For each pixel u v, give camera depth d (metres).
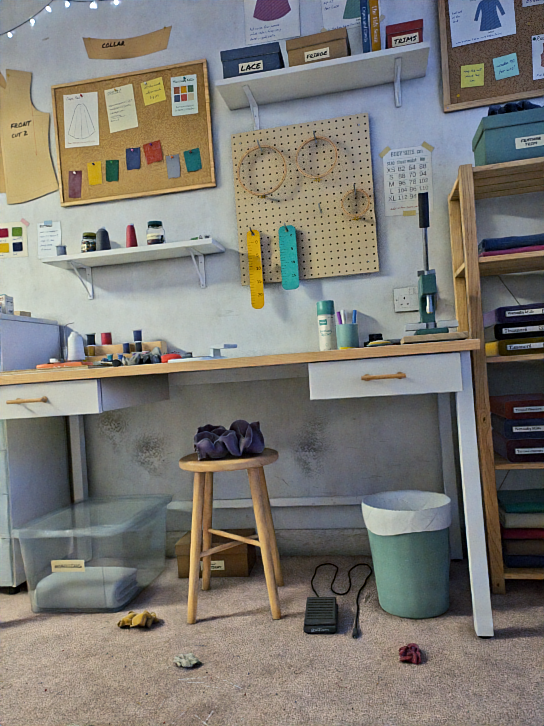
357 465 2.147
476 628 1.460
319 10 2.167
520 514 1.751
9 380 1.680
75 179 2.350
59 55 2.376
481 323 1.721
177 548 2.029
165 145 2.275
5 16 2.422
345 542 2.143
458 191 1.917
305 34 2.177
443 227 2.082
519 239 1.752
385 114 2.121
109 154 2.322
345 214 2.127
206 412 2.262
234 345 1.678
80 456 2.283
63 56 2.373
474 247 1.724
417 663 1.358
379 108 2.125
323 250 2.144
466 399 1.459
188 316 2.275
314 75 2.018
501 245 1.761
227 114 2.239
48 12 2.384
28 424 2.119
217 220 2.249
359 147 2.116
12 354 2.059
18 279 2.421
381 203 2.125
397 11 2.111
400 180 2.110
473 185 1.726
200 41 2.258
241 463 1.642
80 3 2.356
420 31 1.926
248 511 2.230
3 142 2.423
